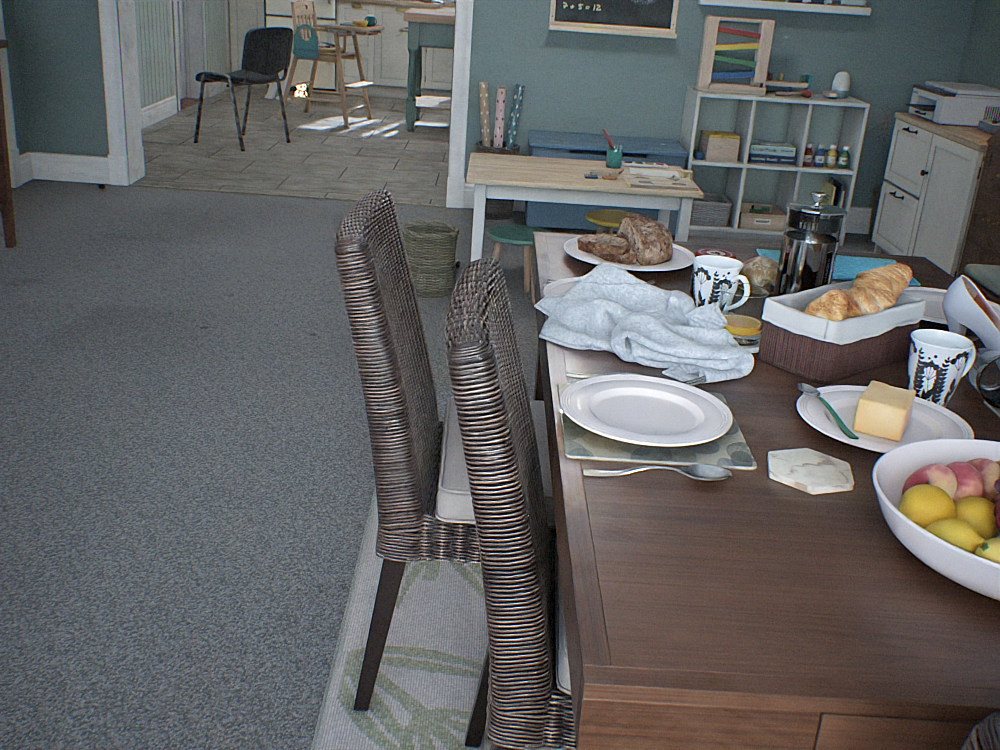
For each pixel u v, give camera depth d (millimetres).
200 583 2318
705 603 1017
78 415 3081
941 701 902
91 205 5453
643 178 4354
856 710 901
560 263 2144
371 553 2472
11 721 1881
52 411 3095
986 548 1014
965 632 1002
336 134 8080
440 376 3556
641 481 1251
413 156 7420
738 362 1594
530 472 1566
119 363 3475
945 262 4686
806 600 1034
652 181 4267
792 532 1160
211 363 3528
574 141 5514
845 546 1139
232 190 6016
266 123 8344
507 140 5740
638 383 1490
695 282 1807
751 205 5863
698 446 1343
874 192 5765
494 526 1290
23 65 5730
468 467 1273
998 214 4207
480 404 1239
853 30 5661
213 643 2124
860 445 1346
